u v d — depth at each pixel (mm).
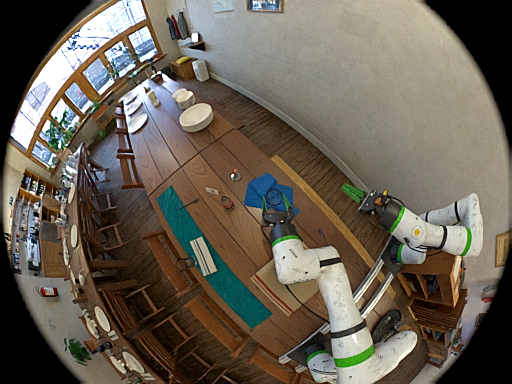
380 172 1206
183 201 834
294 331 591
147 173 904
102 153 1997
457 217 224
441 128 380
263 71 1487
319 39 687
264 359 550
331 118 1320
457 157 329
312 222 788
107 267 984
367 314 551
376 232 1469
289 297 658
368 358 137
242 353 1057
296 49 928
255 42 1129
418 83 354
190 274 794
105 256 1362
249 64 1530
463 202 189
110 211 1589
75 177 961
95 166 1637
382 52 412
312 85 1178
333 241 751
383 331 498
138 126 1072
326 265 377
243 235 773
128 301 1183
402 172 949
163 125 1052
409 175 886
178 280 706
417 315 856
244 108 2084
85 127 1718
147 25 1057
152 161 935
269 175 870
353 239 1039
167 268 713
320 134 1627
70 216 788
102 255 1251
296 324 607
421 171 739
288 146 1837
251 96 2096
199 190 854
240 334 662
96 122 1823
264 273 696
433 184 658
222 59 1778
